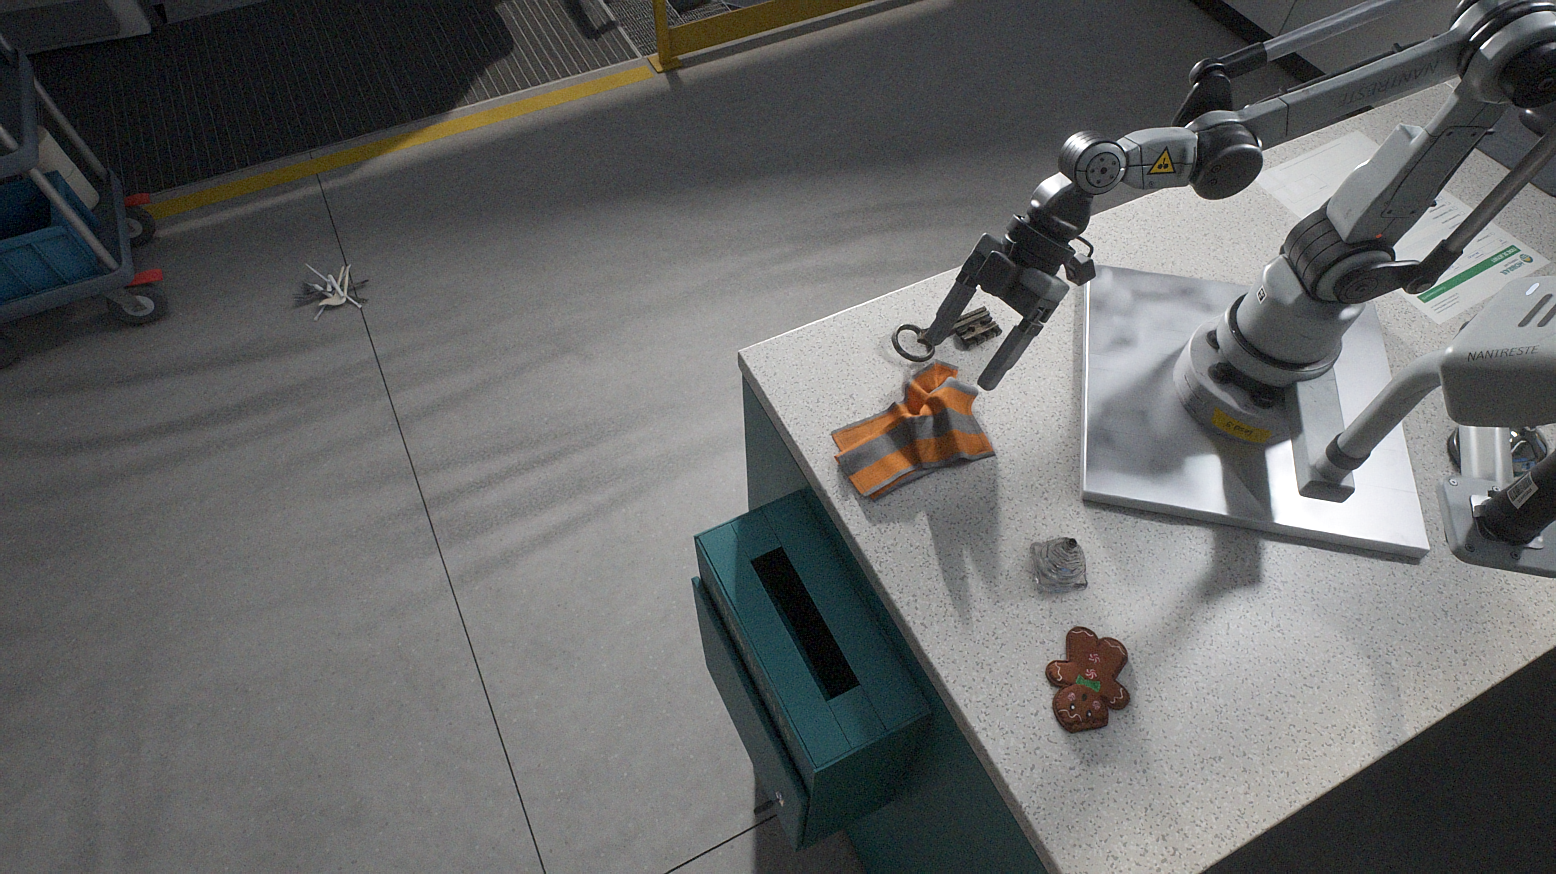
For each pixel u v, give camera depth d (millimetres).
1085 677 807
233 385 2155
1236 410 905
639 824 1603
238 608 1833
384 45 2950
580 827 1600
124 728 1695
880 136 2693
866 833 1424
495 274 2365
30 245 1979
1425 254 1117
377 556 1900
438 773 1651
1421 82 669
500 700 1728
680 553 1907
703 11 3606
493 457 2042
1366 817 1615
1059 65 2899
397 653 1780
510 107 2764
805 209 2511
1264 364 868
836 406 983
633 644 1793
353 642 1793
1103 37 2989
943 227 2472
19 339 2233
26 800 1622
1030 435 962
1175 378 974
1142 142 674
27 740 1682
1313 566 876
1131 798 754
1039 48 2952
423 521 1948
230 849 1578
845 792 975
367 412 2111
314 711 1715
